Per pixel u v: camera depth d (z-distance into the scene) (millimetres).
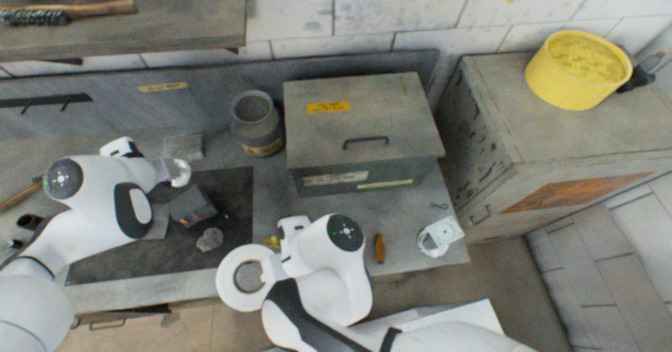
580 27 959
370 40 902
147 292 821
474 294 1680
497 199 976
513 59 987
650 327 1164
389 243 901
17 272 402
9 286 315
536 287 1706
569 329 1563
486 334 272
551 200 1072
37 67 840
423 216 946
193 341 1540
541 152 809
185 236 894
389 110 841
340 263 424
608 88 801
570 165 796
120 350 1514
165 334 1553
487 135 889
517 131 842
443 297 1669
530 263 1770
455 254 890
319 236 428
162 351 1516
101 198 474
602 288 1350
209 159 1029
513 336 1583
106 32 623
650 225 1125
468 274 1732
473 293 1683
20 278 330
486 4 841
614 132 847
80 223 482
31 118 969
